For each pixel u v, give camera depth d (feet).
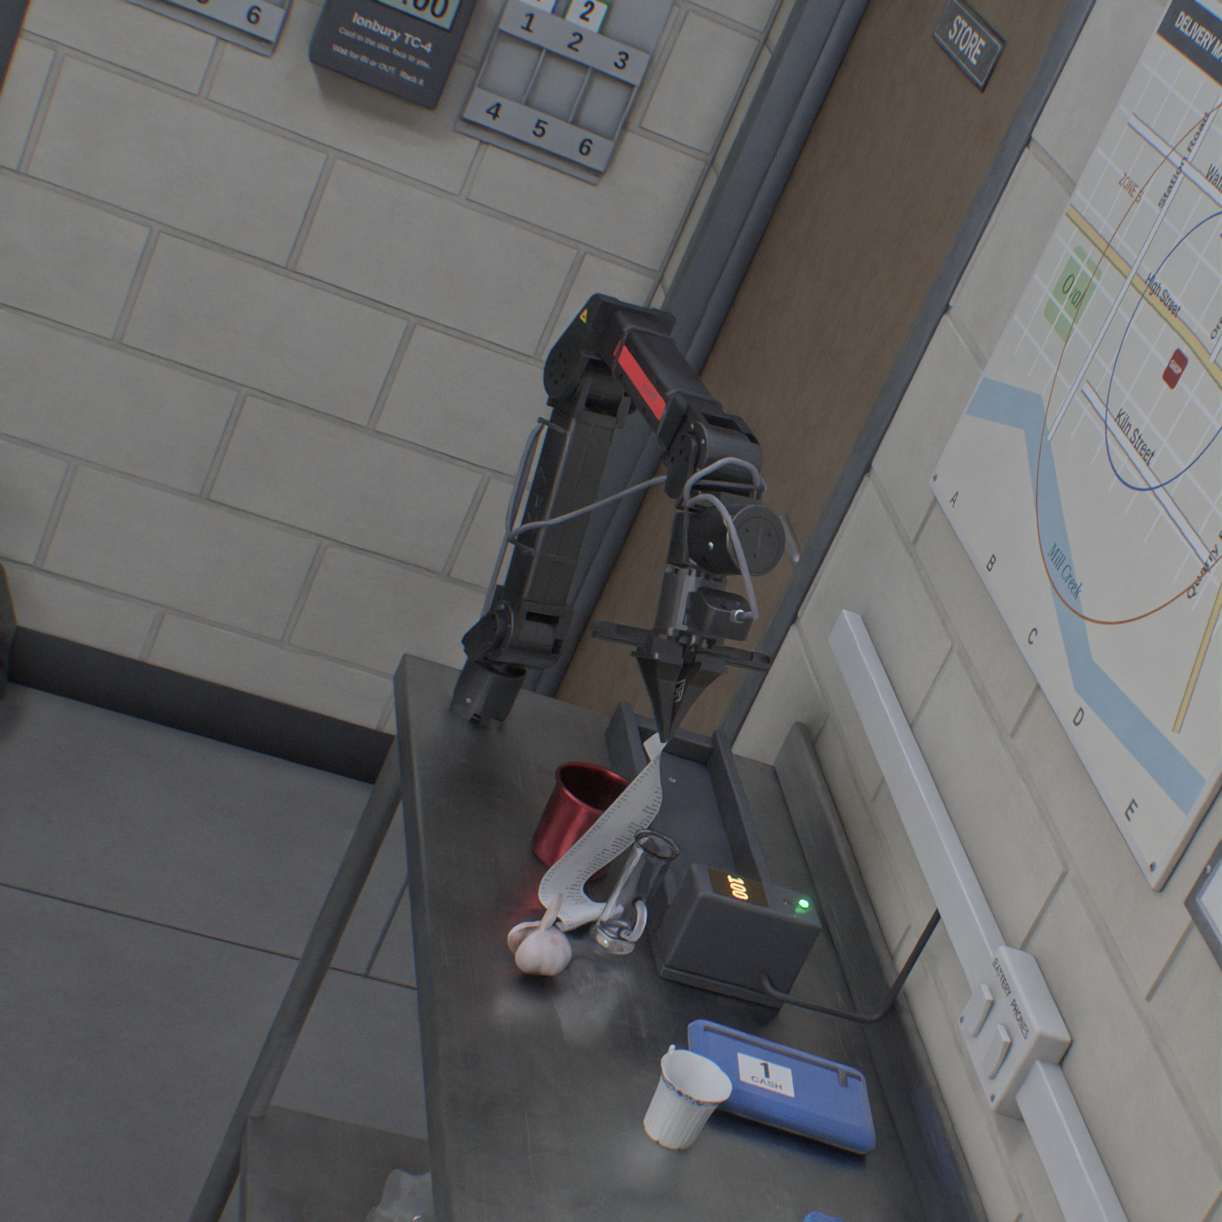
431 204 11.915
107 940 11.105
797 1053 6.912
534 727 8.116
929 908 7.278
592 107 11.828
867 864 7.793
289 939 11.749
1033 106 8.356
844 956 7.599
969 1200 6.412
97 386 12.009
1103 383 7.176
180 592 12.621
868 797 7.974
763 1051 6.840
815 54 11.442
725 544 6.815
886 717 7.805
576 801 7.233
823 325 10.563
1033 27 9.330
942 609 7.877
